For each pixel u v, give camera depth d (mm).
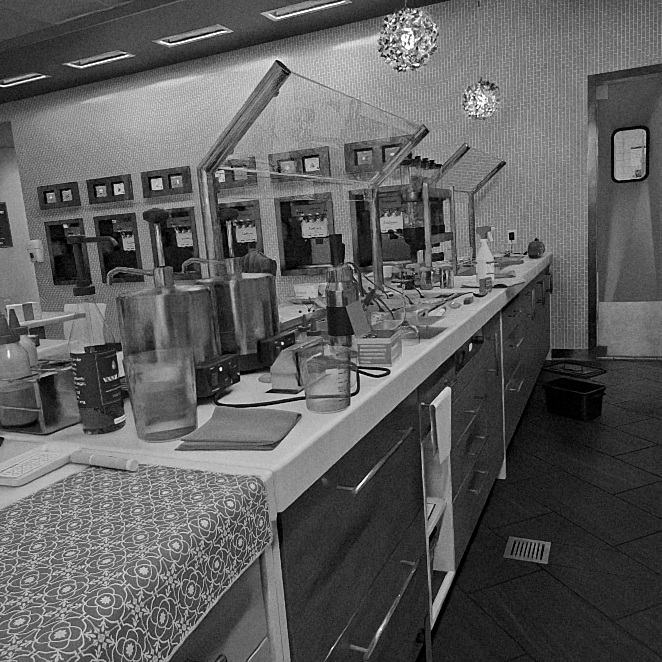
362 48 5074
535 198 4736
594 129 4469
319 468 953
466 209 4971
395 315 2114
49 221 6926
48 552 642
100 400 1016
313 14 4796
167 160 6108
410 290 2849
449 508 1829
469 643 1712
